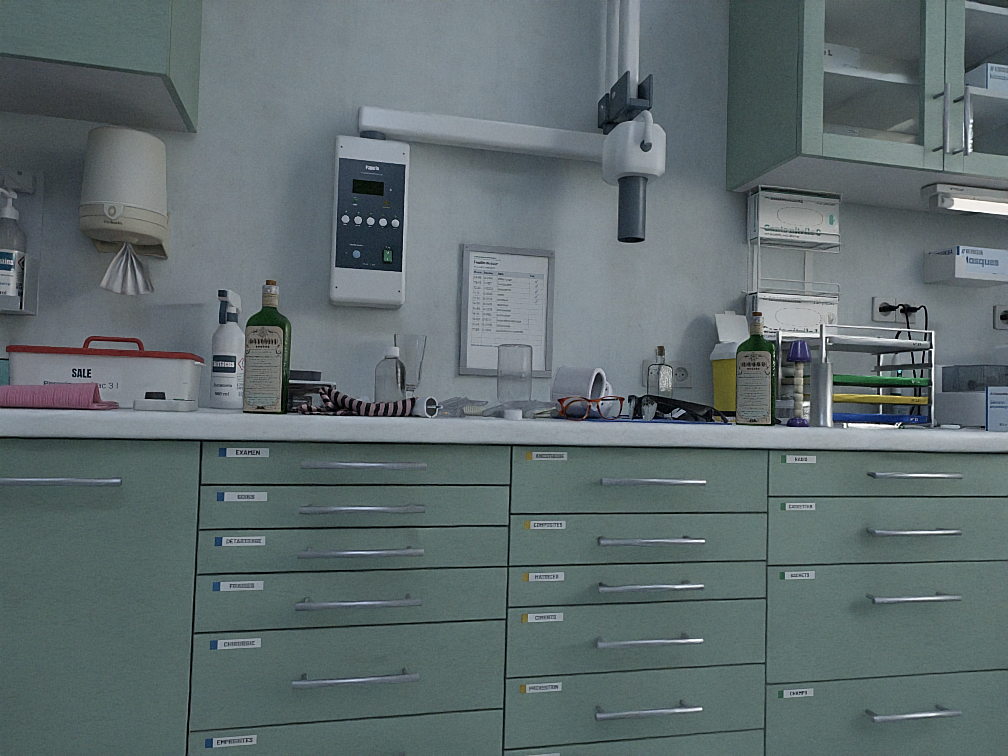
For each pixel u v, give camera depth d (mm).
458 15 1856
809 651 1408
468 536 1258
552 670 1286
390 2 1816
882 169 1814
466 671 1250
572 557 1301
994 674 1508
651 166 1689
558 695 1288
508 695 1266
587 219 1923
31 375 1304
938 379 2006
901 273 2150
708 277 2002
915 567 1471
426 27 1836
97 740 1114
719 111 2024
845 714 1423
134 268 1566
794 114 1731
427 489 1243
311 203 1757
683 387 1963
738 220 2028
